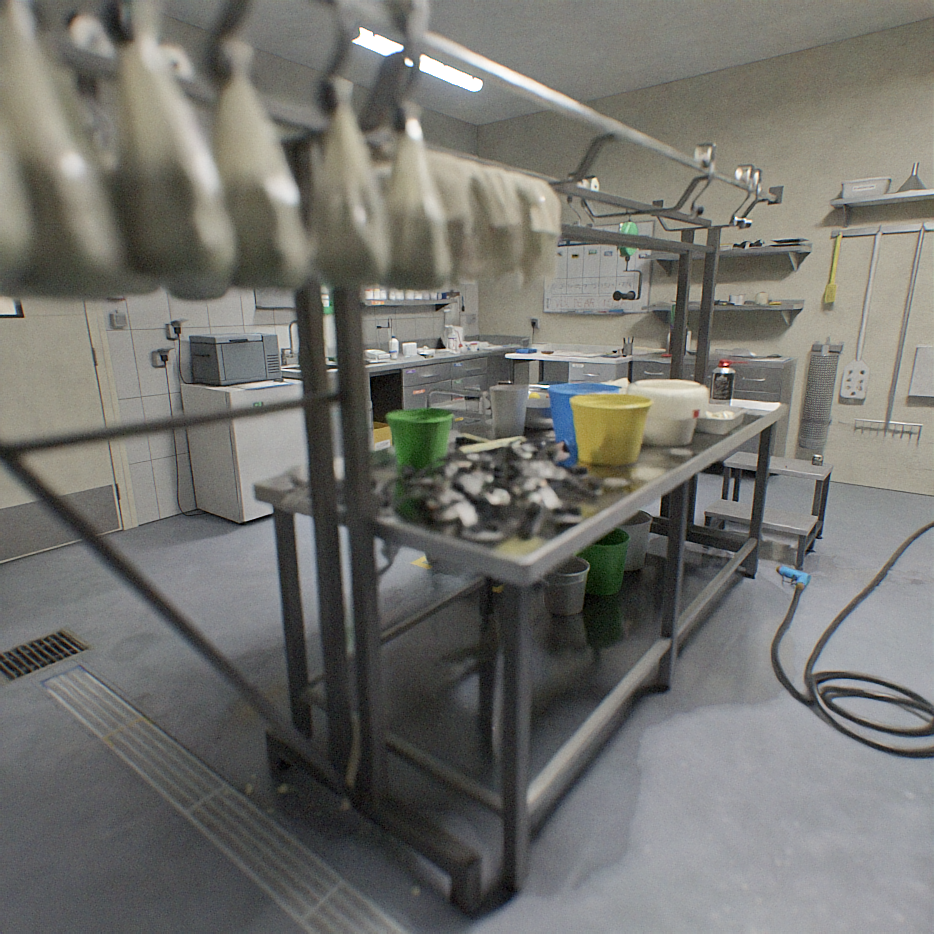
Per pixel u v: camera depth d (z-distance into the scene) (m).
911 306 4.156
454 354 5.268
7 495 3.342
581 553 2.905
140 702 2.201
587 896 1.479
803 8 3.632
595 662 2.393
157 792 1.805
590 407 1.959
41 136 0.633
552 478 1.706
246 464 3.762
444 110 5.366
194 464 4.039
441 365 4.999
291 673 1.888
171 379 3.921
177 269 0.734
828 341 4.452
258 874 1.552
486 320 6.240
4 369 3.250
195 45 3.761
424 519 1.547
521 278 1.685
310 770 1.738
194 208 0.724
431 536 1.339
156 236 0.711
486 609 2.669
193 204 0.723
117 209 0.711
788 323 4.569
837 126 4.200
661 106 4.830
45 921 1.455
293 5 3.477
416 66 1.030
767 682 2.270
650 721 2.065
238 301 4.198
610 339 5.472
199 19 3.659
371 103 1.113
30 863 1.600
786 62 4.299
